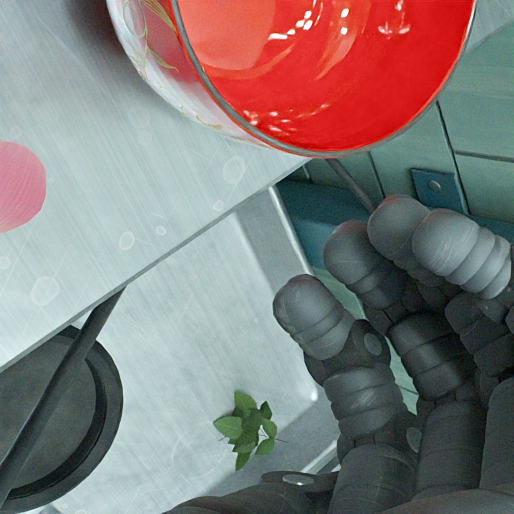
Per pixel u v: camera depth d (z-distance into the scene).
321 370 0.204
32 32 0.274
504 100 0.669
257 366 0.977
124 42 0.251
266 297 0.959
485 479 0.151
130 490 0.907
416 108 0.291
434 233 0.156
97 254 0.310
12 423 0.784
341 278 0.194
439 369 0.188
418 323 0.191
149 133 0.311
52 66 0.282
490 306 0.160
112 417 0.822
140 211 0.317
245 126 0.245
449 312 0.179
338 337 0.199
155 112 0.310
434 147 0.761
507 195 0.735
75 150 0.294
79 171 0.297
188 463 0.948
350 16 0.319
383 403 0.197
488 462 0.154
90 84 0.292
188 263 0.882
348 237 0.191
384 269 0.191
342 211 0.839
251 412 0.944
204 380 0.933
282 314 0.199
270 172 0.350
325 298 0.199
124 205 0.312
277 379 1.001
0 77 0.272
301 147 0.260
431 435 0.179
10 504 0.775
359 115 0.300
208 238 0.890
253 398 0.985
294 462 0.971
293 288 0.200
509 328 0.160
